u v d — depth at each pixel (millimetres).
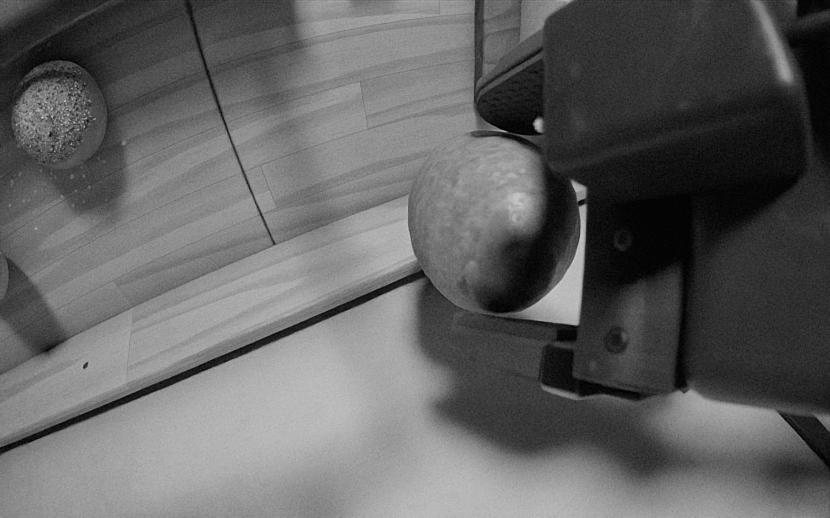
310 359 249
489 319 94
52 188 167
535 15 249
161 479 174
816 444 137
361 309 282
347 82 251
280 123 245
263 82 219
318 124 261
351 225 317
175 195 231
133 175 203
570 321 258
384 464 191
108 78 156
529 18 256
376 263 278
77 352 218
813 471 128
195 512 160
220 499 169
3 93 110
